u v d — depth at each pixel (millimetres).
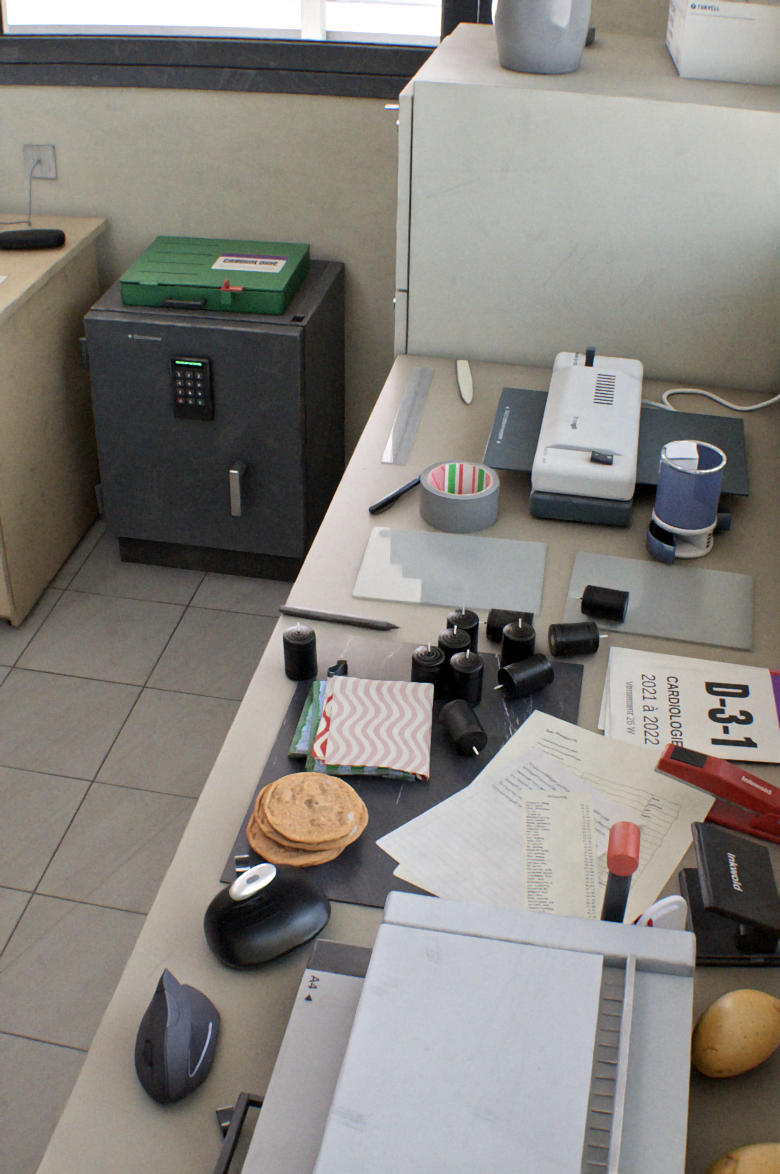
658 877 1200
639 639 1505
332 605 1551
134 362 2842
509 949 981
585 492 1675
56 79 2952
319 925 1125
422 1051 903
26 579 2958
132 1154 952
